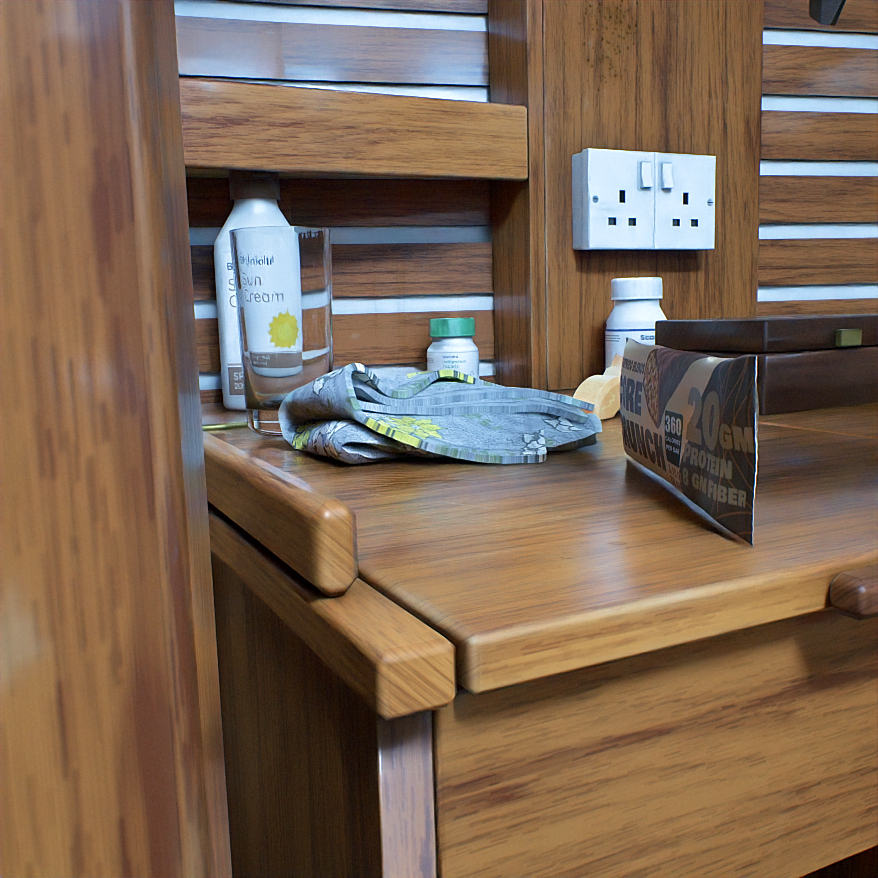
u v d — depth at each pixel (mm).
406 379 532
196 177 796
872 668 310
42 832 92
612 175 807
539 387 833
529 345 827
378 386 495
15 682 90
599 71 821
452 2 834
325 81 820
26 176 83
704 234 861
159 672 91
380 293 853
